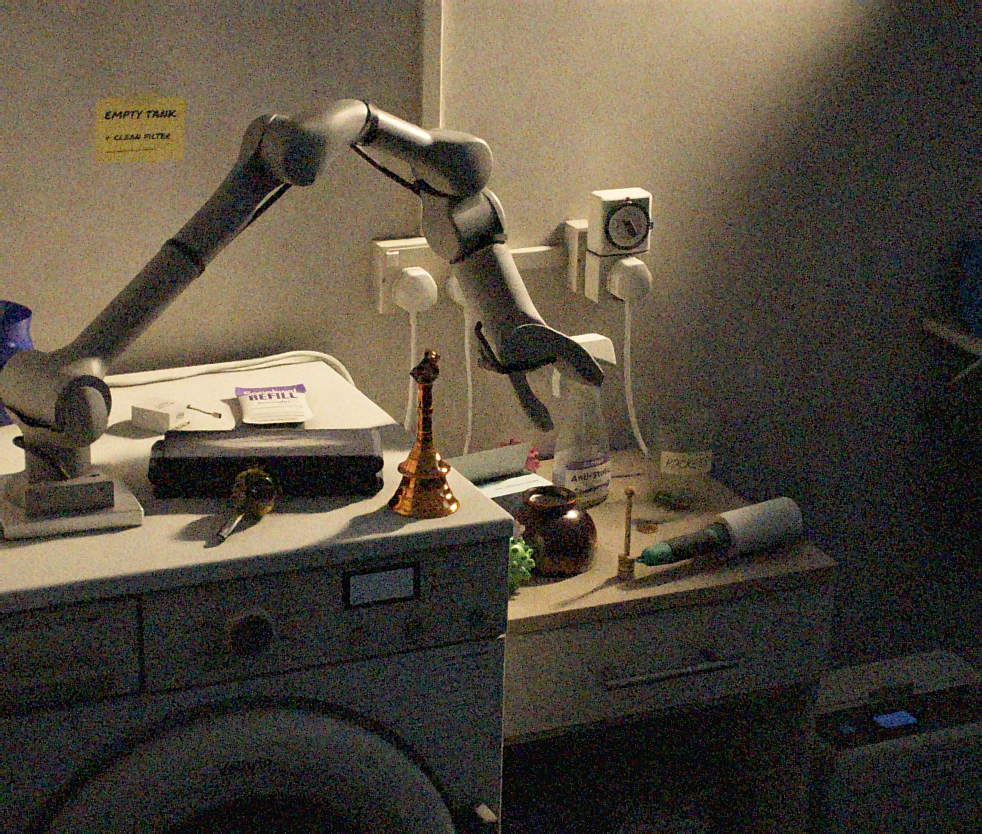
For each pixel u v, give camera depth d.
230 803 2.294
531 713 2.641
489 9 2.832
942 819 2.989
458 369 2.973
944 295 3.253
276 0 2.717
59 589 2.170
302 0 2.730
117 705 2.251
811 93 3.059
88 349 2.296
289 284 2.840
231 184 2.373
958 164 3.193
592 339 2.835
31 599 2.162
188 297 2.791
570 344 2.606
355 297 2.882
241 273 2.809
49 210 2.685
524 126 2.902
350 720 2.374
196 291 2.792
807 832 2.963
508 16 2.846
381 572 2.319
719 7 2.962
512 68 2.870
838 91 3.075
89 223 2.710
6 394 2.309
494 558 2.370
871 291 3.199
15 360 2.311
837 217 3.138
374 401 2.938
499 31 2.847
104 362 2.304
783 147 3.067
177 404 2.576
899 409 3.284
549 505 2.686
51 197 2.681
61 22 2.620
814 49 3.039
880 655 3.414
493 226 2.589
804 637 2.769
